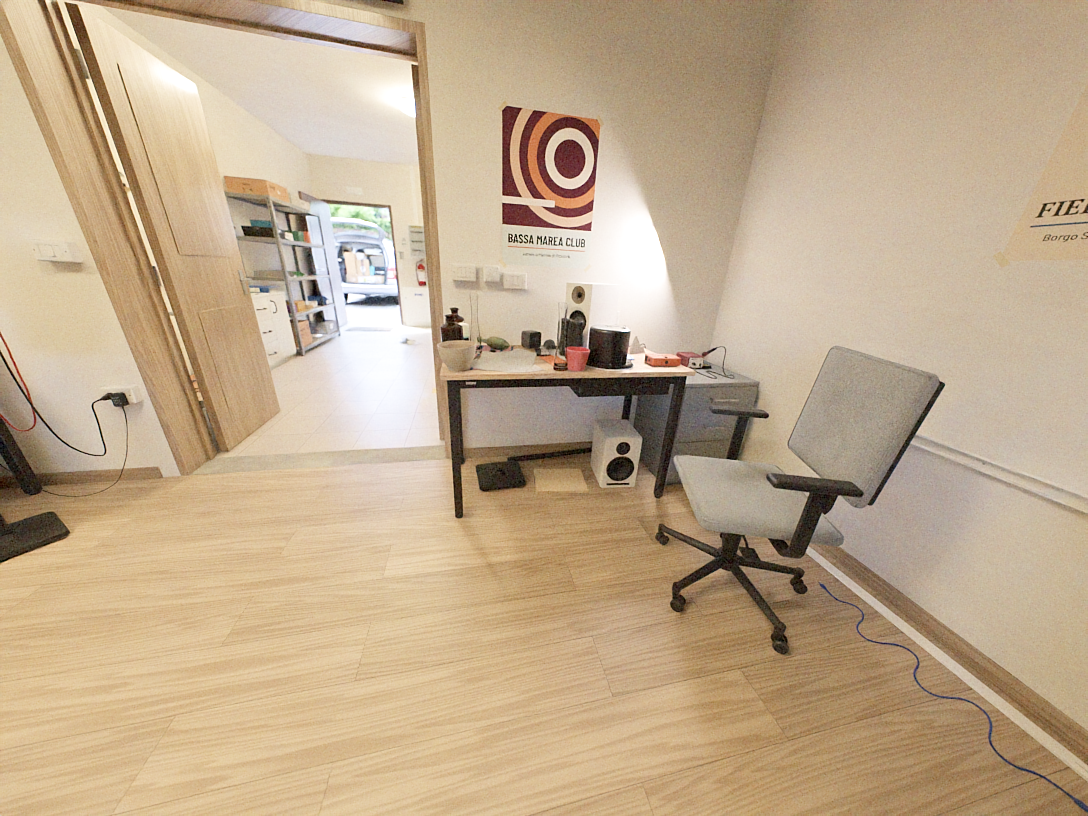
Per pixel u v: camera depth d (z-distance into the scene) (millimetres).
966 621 1204
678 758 925
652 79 1761
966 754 968
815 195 1657
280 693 1020
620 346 1631
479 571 1458
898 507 1379
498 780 869
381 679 1065
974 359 1160
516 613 1288
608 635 1227
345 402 3122
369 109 4039
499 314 2025
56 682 1024
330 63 3143
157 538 1546
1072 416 979
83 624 1183
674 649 1193
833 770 920
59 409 1747
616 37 1668
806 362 1728
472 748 923
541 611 1301
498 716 991
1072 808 881
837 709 1051
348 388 3468
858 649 1227
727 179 2018
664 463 1906
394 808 817
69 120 1462
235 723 951
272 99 3929
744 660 1171
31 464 1809
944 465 1242
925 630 1303
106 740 909
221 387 2191
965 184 1168
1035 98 1025
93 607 1239
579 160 1823
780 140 1828
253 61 3186
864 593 1441
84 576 1353
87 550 1469
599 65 1694
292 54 3040
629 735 966
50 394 1717
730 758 931
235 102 4064
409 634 1197
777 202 1856
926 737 999
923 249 1277
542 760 908
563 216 1905
